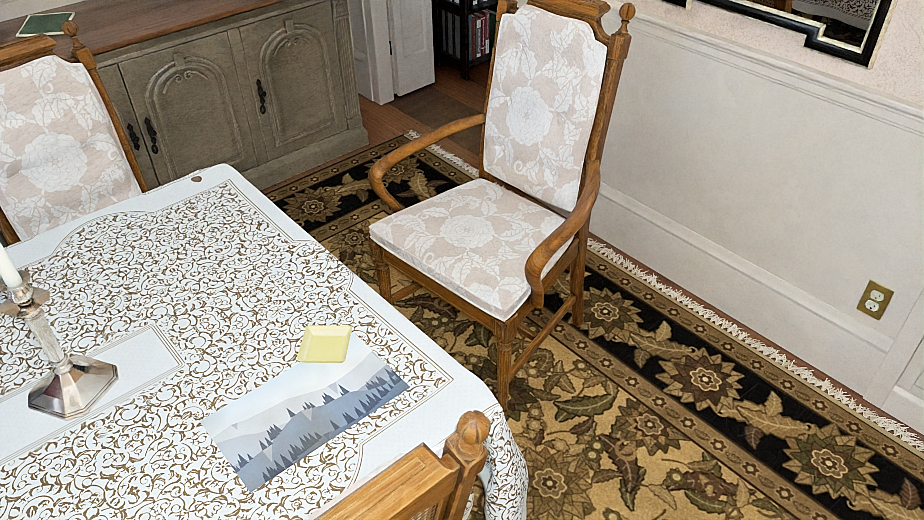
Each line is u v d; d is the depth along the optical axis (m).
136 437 1.126
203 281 1.413
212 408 1.168
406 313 2.402
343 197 2.937
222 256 1.473
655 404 2.090
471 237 1.929
